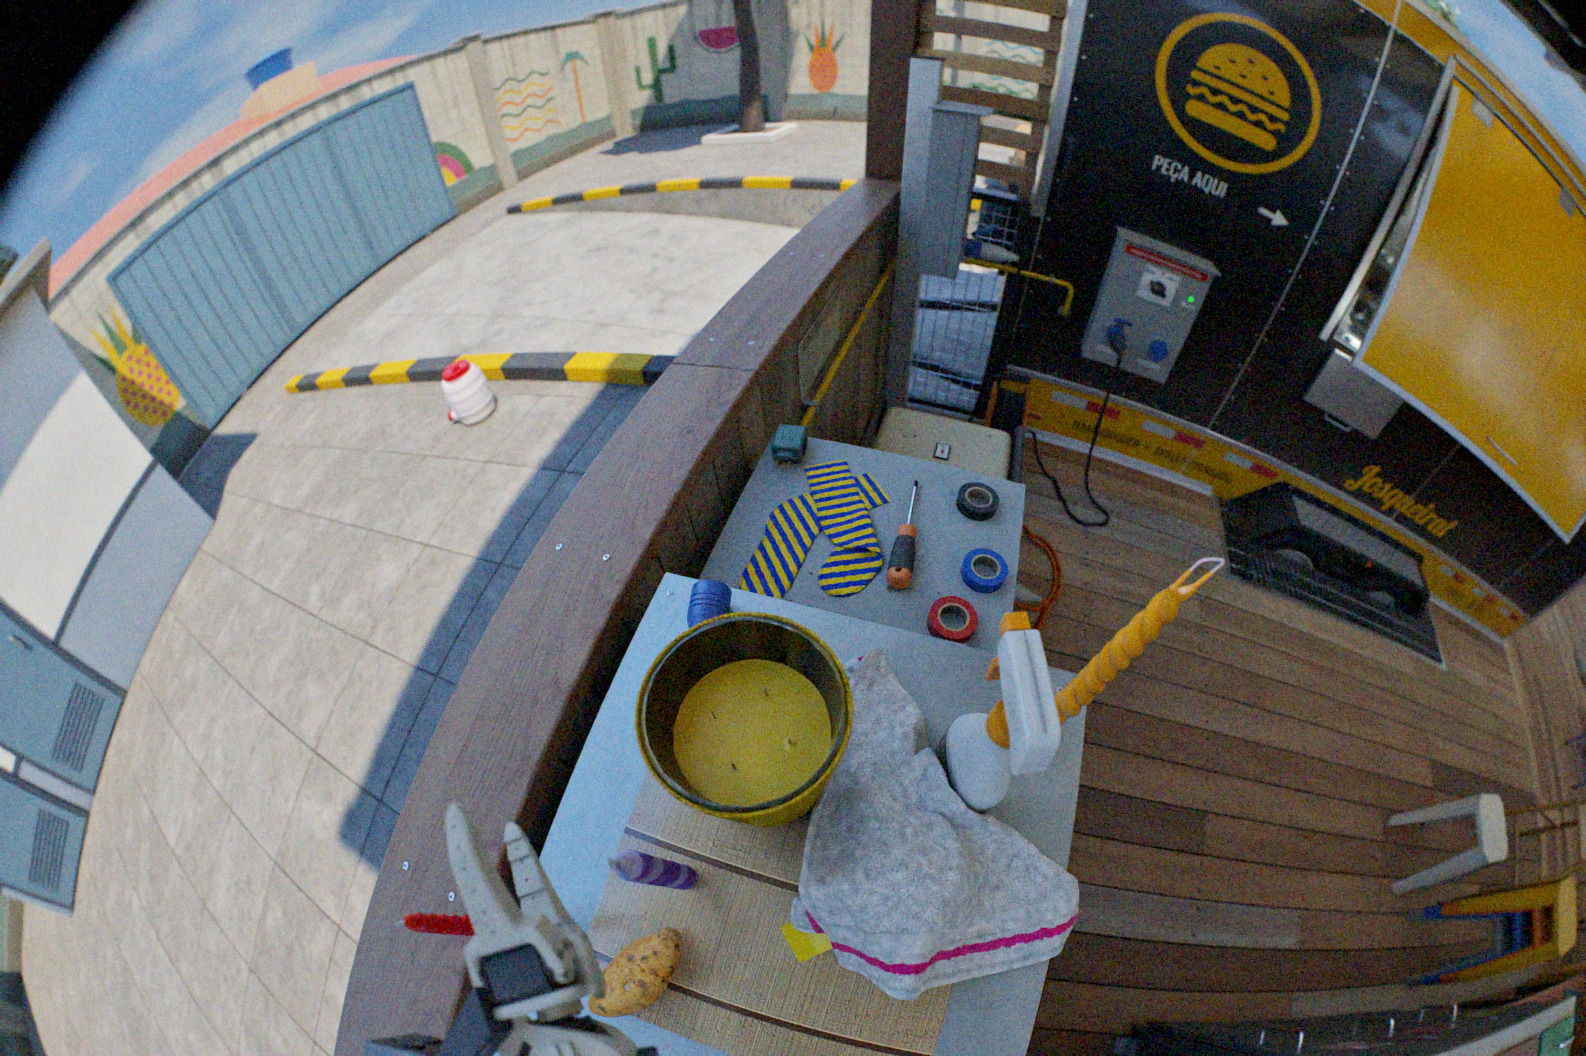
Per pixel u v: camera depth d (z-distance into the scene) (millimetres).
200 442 2628
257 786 1326
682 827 476
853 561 712
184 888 1030
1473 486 1254
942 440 1359
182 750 1335
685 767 379
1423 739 1480
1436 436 1225
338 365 2981
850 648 567
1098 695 1600
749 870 459
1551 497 858
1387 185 644
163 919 914
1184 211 1127
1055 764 509
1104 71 827
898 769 443
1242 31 508
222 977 907
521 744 488
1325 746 1494
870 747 501
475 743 486
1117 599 1779
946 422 1396
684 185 4028
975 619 655
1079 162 1128
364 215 3406
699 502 758
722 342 813
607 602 568
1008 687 321
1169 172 1035
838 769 489
